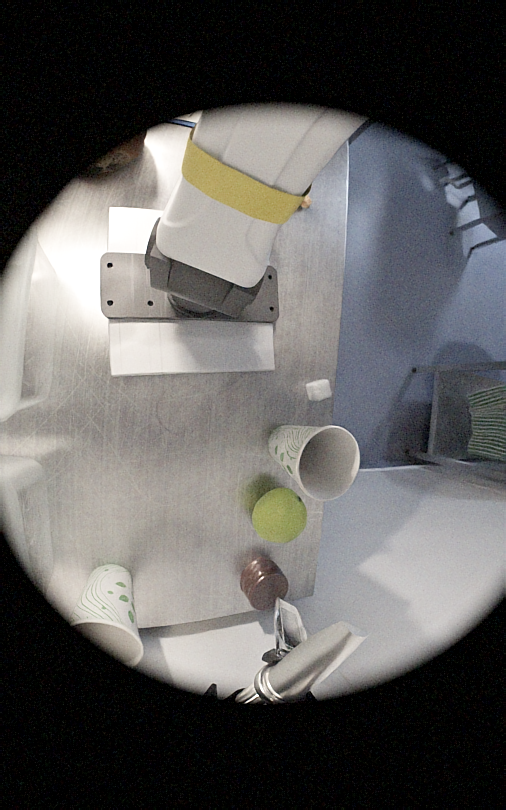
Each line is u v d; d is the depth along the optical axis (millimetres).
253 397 348
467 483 1249
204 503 329
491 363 1236
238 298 172
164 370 286
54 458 260
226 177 86
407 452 1699
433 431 1539
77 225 253
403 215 1632
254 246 126
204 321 301
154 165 279
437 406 1532
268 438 360
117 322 264
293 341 367
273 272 320
